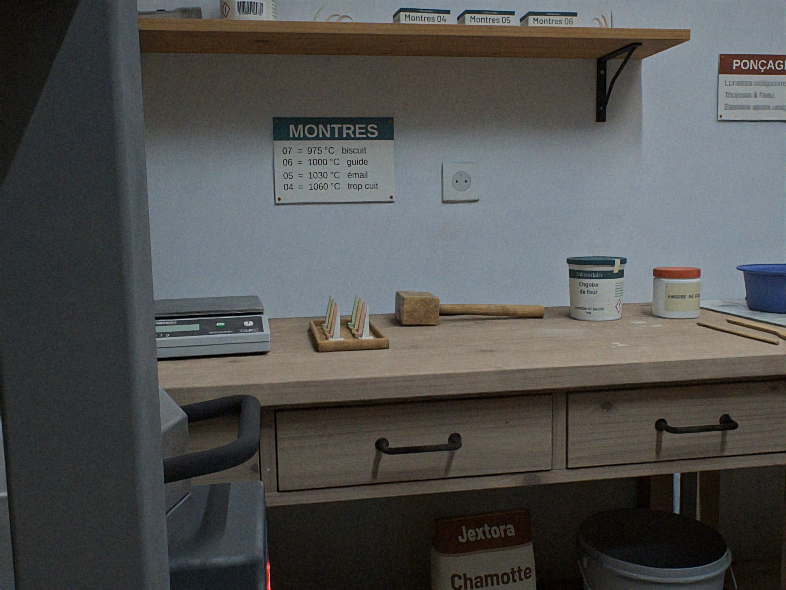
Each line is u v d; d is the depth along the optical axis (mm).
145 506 230
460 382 1082
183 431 553
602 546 1572
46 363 219
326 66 1608
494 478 1144
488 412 1126
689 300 1514
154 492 244
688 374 1141
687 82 1746
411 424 1109
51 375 220
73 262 217
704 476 1780
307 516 1712
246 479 1077
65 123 213
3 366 217
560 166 1718
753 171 1798
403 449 1071
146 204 250
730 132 1777
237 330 1223
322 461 1093
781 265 1716
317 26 1400
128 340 222
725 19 1744
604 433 1161
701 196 1783
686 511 1831
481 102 1671
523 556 1439
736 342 1258
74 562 227
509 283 1729
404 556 1761
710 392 1184
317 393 1050
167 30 1358
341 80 1616
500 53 1619
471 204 1694
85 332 220
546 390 1142
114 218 218
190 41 1448
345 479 1101
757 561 1879
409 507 1750
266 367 1131
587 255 1753
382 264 1675
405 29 1427
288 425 1078
